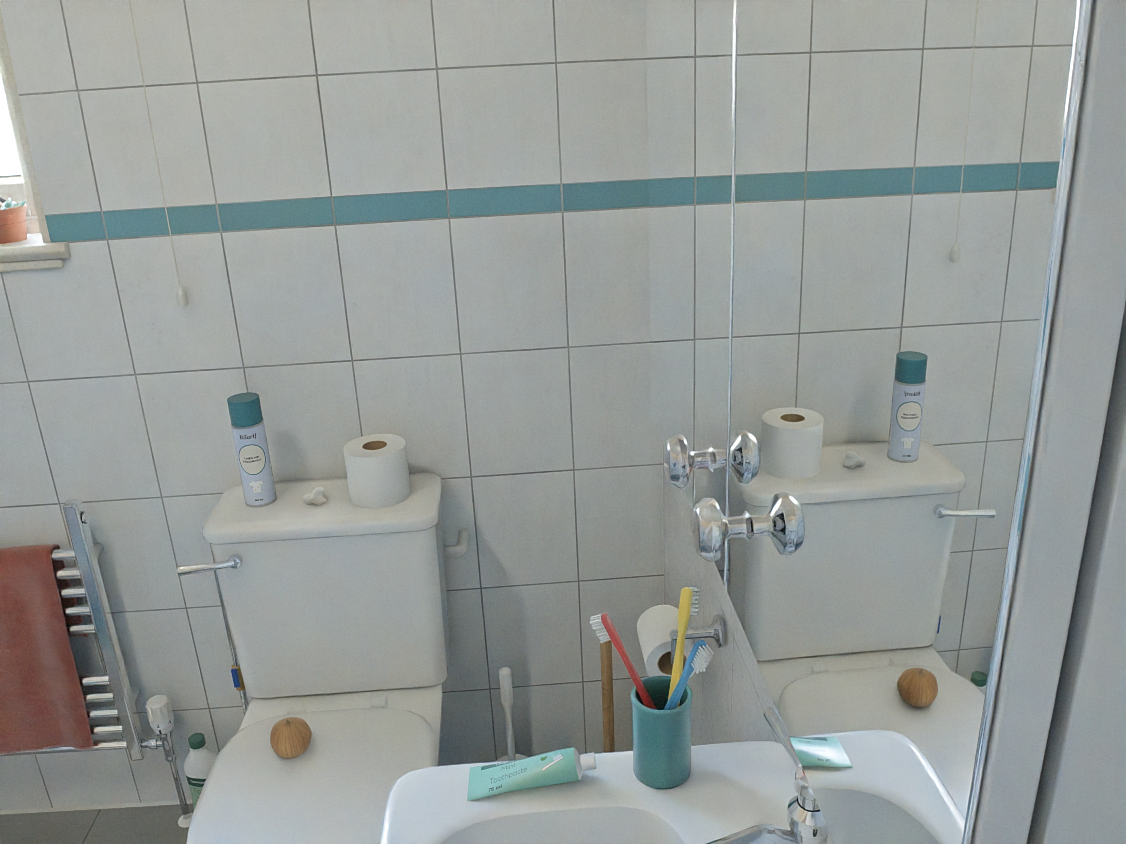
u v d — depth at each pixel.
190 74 1.550
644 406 1.815
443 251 1.684
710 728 1.524
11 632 1.805
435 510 1.666
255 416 1.647
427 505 1.677
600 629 0.901
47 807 2.063
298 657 1.733
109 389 1.732
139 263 1.655
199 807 1.452
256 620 1.697
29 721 1.876
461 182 1.643
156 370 1.726
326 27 1.539
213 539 1.624
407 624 1.721
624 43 1.579
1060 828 0.262
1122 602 0.235
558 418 1.812
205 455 1.791
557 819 0.918
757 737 1.197
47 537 1.830
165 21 1.519
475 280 1.707
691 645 1.408
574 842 0.925
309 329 1.718
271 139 1.596
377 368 1.753
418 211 1.656
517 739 2.076
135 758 1.942
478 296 1.717
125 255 1.648
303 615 1.700
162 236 1.641
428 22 1.547
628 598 1.965
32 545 1.783
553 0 1.548
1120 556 0.230
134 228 1.633
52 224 1.620
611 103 1.613
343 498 1.716
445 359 1.755
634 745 0.934
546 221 1.677
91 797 2.060
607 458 1.849
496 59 1.575
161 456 1.786
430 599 1.708
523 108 1.606
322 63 1.559
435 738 1.649
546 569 1.928
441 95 1.590
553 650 1.999
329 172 1.622
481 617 1.958
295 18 1.531
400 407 1.783
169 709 1.919
